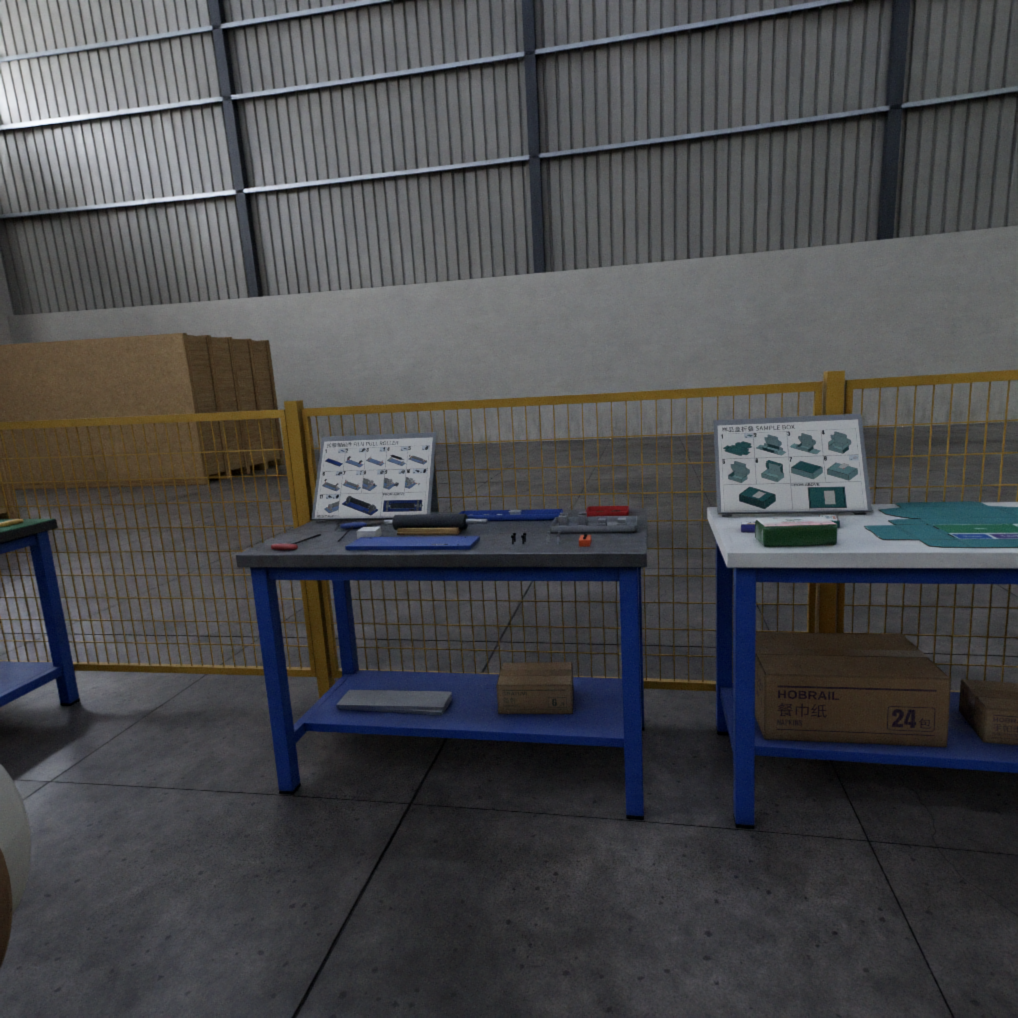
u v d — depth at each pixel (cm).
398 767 229.8
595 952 153.1
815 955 149.8
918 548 167.9
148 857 193.7
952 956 148.5
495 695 238.0
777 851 181.2
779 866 175.9
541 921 162.3
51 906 178.2
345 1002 144.8
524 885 173.8
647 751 230.8
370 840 194.2
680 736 239.0
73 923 171.9
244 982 151.3
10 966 160.7
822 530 173.4
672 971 147.5
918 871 172.4
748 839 186.1
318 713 232.8
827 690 195.0
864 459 210.7
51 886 185.4
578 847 186.4
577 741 208.7
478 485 833.5
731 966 148.0
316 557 196.8
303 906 171.6
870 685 192.8
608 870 177.3
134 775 235.7
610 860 180.8
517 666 235.6
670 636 328.3
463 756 234.0
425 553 190.2
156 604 427.5
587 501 687.7
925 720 192.3
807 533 173.8
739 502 214.5
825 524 173.5
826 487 210.5
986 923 156.6
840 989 141.8
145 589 462.5
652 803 203.3
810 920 158.9
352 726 223.5
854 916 159.6
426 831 196.5
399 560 191.8
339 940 160.6
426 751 238.6
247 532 631.0
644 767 221.7
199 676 314.2
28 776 240.0
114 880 185.7
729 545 180.3
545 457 1082.3
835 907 162.3
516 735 212.4
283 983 150.4
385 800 212.2
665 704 262.2
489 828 196.2
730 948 152.4
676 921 160.3
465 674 256.4
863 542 176.0
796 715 198.0
